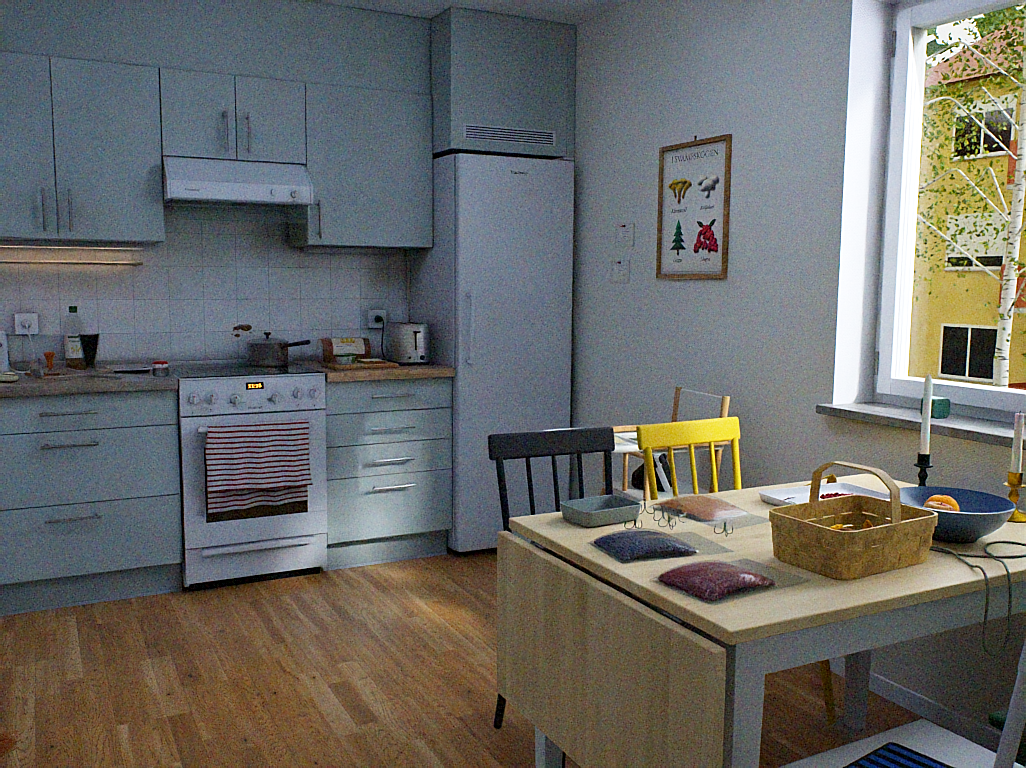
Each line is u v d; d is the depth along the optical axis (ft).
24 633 11.197
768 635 5.111
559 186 14.253
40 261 12.906
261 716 9.134
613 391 13.987
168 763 8.242
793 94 10.441
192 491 12.374
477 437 14.073
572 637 6.292
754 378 11.222
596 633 6.012
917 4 9.632
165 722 8.997
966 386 9.250
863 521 6.716
